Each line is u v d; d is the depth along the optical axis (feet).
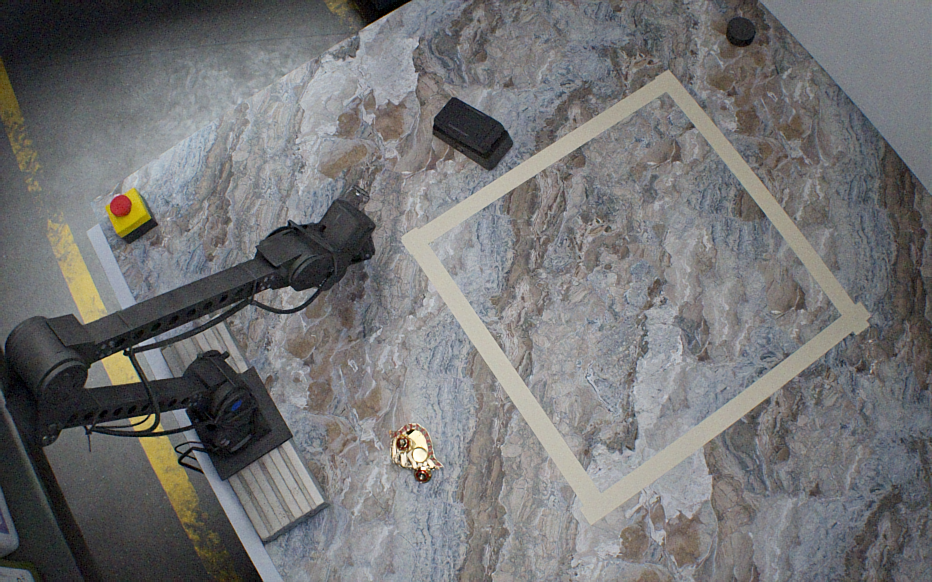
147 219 5.282
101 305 8.090
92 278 8.193
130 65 8.937
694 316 4.849
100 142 8.673
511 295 5.004
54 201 8.522
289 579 4.642
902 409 4.545
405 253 5.153
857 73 4.926
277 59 8.720
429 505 4.690
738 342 4.775
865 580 4.289
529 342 4.908
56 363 2.994
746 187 5.049
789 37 5.334
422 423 4.833
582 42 5.470
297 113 5.532
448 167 5.294
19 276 8.303
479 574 4.548
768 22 5.384
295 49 8.733
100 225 5.451
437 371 4.915
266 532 4.603
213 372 4.225
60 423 3.190
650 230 5.033
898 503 4.391
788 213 4.972
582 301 4.947
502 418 4.794
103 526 7.423
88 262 8.252
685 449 4.629
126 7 9.210
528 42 5.511
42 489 7.183
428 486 4.723
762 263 4.898
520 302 4.985
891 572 4.281
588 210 5.112
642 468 4.625
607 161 5.195
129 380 7.822
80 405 3.413
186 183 5.469
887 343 4.669
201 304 3.608
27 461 7.273
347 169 5.366
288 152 5.450
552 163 5.228
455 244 5.136
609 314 4.907
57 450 7.691
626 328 4.872
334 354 5.010
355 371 4.966
